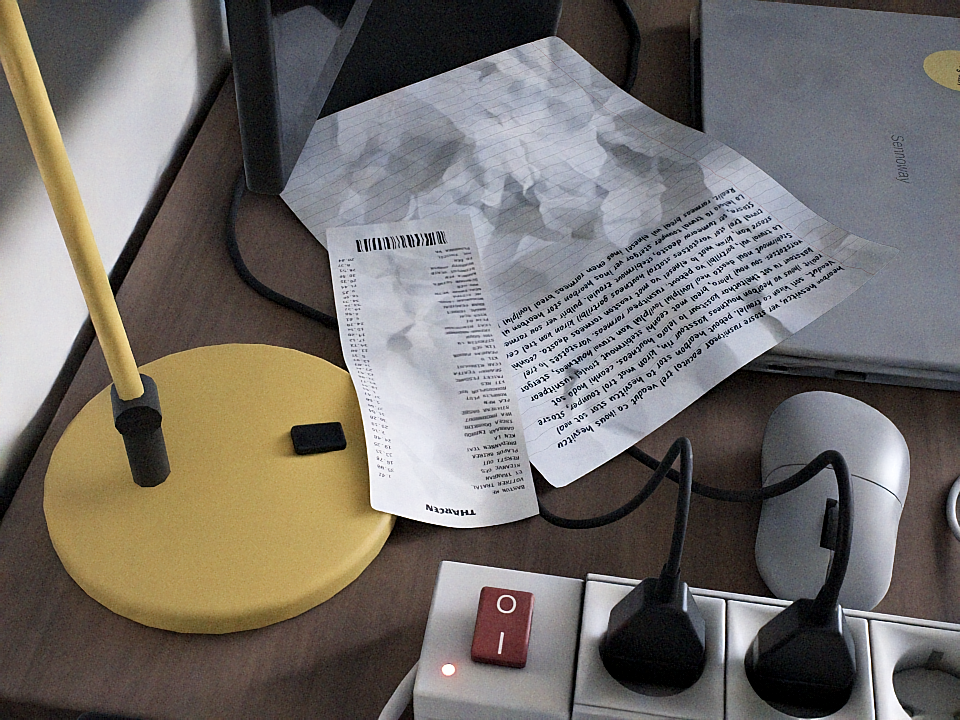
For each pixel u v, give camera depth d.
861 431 0.541
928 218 0.671
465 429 0.579
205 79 0.767
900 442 0.547
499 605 0.466
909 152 0.711
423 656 0.460
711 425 0.591
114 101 0.631
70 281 0.605
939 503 0.564
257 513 0.521
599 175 0.703
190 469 0.534
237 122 0.742
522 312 0.633
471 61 0.772
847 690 0.464
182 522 0.517
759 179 0.685
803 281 0.631
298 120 0.534
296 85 0.522
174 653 0.498
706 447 0.582
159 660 0.496
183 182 0.702
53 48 0.556
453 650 0.462
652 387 0.592
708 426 0.591
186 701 0.484
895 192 0.686
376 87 0.749
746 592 0.527
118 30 0.625
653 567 0.534
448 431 0.577
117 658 0.496
